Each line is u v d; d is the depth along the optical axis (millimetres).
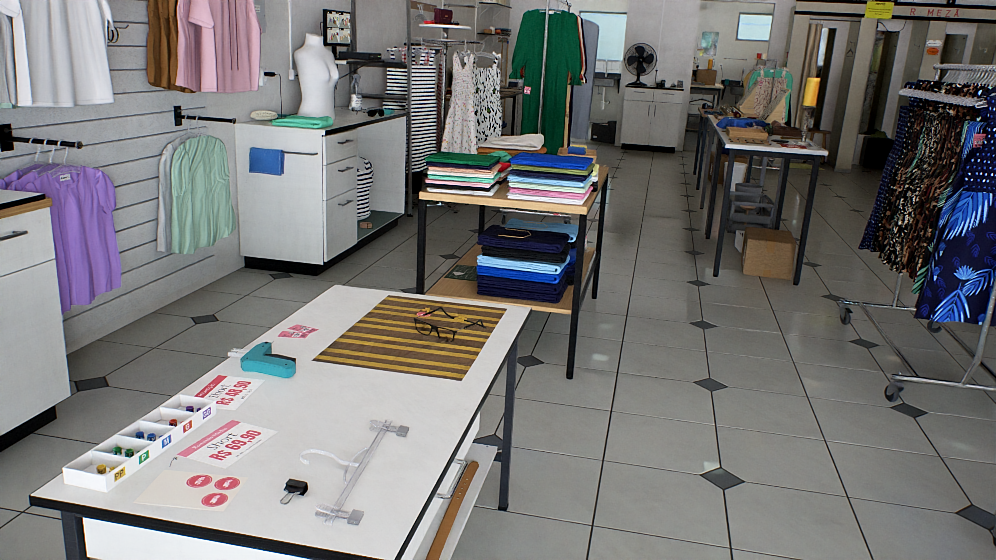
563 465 2677
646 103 11083
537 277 3368
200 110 4071
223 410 1545
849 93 9967
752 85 8866
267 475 1328
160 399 2988
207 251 4281
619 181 8571
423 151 6371
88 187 2984
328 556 1148
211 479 1303
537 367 3482
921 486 2670
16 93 2654
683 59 11245
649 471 2669
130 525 1250
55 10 2659
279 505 1245
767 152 4799
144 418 1443
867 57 9814
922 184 3431
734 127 5474
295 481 1282
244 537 1170
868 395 3382
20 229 2467
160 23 3515
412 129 6202
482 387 1714
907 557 2279
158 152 3768
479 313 2179
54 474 2456
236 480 1304
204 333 3657
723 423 3049
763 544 2303
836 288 4962
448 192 3298
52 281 2624
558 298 3378
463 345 1941
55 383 2689
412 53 6035
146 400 2974
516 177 3221
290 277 4565
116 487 1269
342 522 1211
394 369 1778
